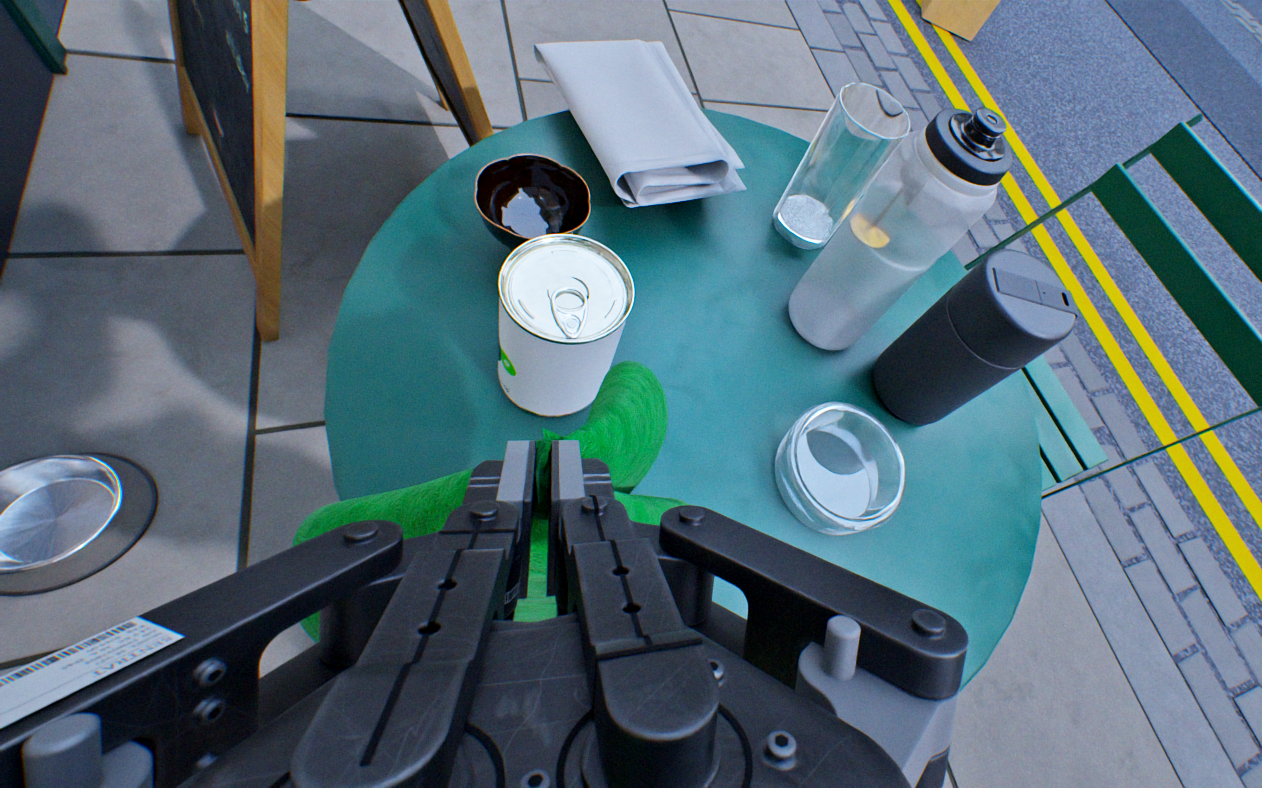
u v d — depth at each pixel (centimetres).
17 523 81.4
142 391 94.3
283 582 8.6
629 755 5.9
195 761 7.5
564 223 48.4
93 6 125.2
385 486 36.3
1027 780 110.8
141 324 98.9
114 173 109.7
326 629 9.6
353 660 9.6
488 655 7.7
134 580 83.0
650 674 6.6
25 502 82.7
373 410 38.3
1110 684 126.9
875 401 52.9
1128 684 128.4
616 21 184.3
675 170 50.6
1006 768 110.6
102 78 118.1
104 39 122.2
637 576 8.8
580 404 41.8
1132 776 118.3
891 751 7.7
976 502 51.1
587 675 7.6
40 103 109.6
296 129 127.0
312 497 94.6
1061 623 130.3
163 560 85.0
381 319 41.4
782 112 190.1
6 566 76.7
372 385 39.0
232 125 88.7
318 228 117.5
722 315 51.8
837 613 9.3
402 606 7.6
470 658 6.8
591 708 7.1
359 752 5.3
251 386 100.0
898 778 6.7
